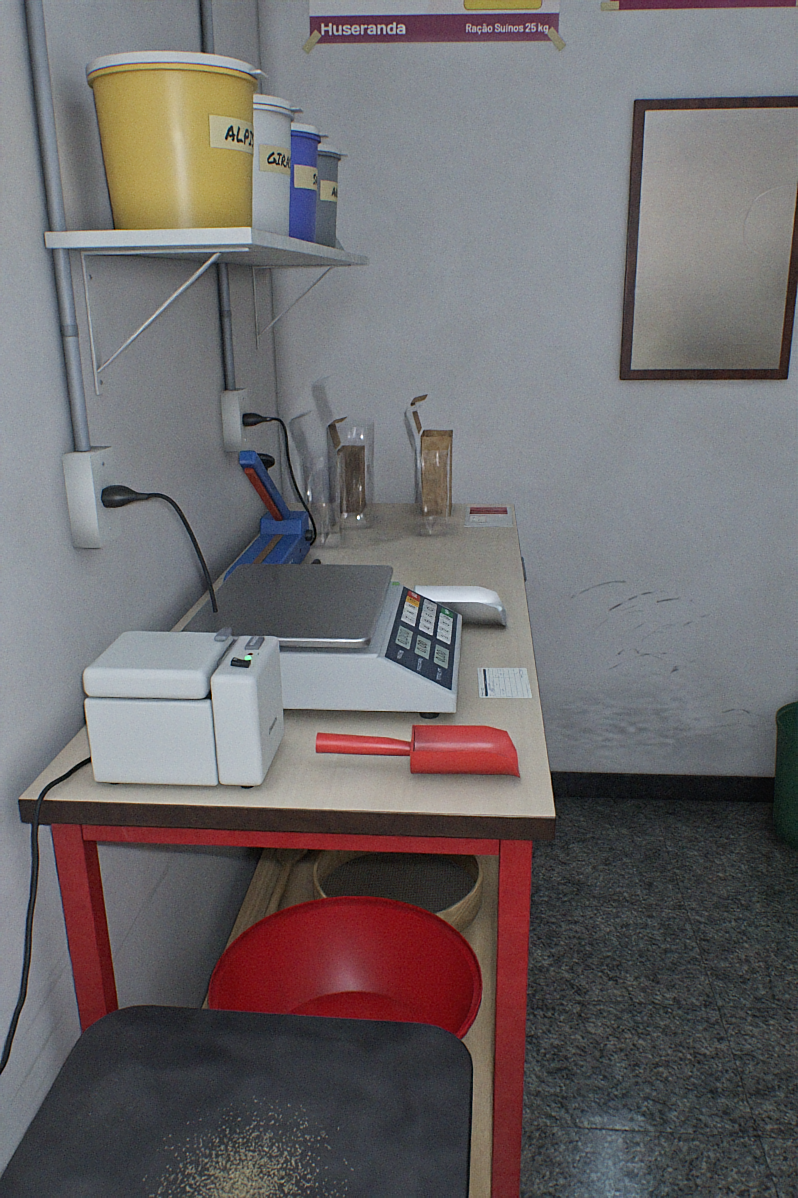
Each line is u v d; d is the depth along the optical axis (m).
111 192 1.183
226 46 1.894
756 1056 1.773
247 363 2.106
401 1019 1.600
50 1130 0.876
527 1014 1.888
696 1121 1.637
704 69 2.114
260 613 1.259
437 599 1.595
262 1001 1.581
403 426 2.418
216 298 1.854
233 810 1.015
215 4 1.812
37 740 1.125
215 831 1.052
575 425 2.382
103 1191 0.808
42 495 1.130
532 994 1.941
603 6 2.091
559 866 2.370
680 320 2.269
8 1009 1.060
